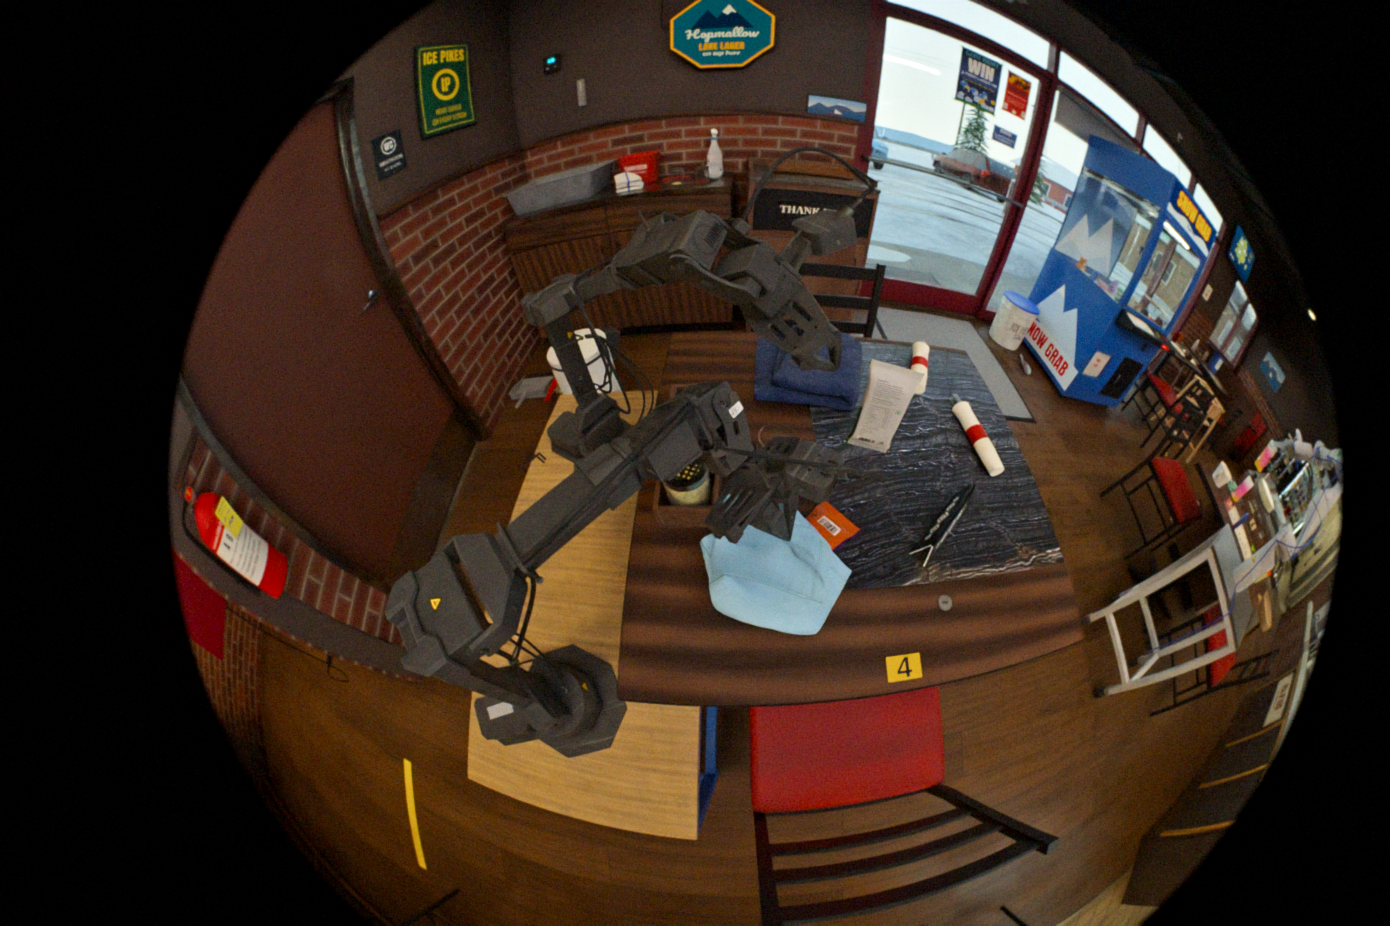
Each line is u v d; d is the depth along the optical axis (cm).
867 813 80.2
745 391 69.1
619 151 135.3
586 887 57.6
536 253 142.0
